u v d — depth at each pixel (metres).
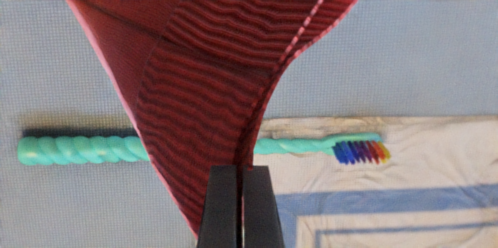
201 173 0.150
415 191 0.383
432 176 0.379
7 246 0.396
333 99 0.361
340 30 0.345
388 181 0.380
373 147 0.356
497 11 0.342
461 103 0.363
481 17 0.343
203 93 0.159
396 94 0.360
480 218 0.392
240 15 0.163
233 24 0.163
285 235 0.394
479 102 0.363
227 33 0.163
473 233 0.396
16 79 0.352
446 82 0.358
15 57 0.347
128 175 0.378
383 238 0.397
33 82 0.353
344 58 0.351
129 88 0.185
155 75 0.175
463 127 0.366
